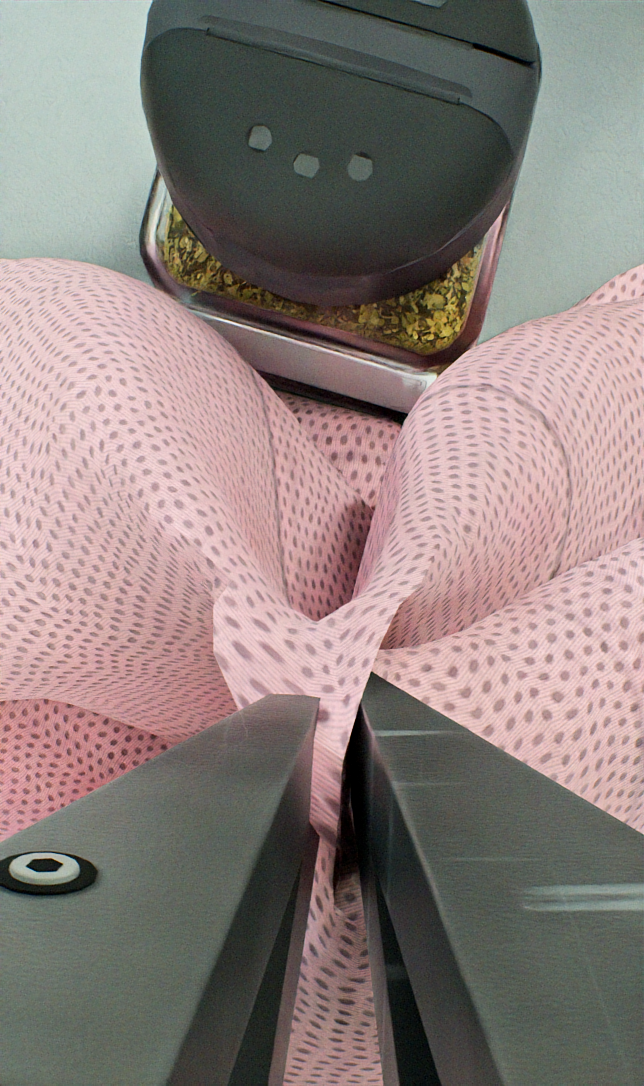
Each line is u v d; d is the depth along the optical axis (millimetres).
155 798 110
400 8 198
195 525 150
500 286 286
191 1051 81
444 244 202
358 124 197
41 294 210
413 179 197
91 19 291
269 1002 121
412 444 180
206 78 198
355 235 198
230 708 223
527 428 184
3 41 291
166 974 85
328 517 228
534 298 285
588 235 286
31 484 183
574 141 287
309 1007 156
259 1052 118
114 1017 80
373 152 197
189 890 96
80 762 257
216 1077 90
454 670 153
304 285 207
